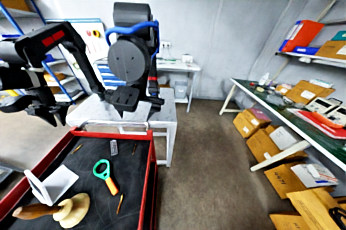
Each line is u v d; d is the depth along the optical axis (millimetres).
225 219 745
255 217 753
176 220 734
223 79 2019
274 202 836
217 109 2078
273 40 1385
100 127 1467
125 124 534
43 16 1177
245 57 1686
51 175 289
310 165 736
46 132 1290
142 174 332
